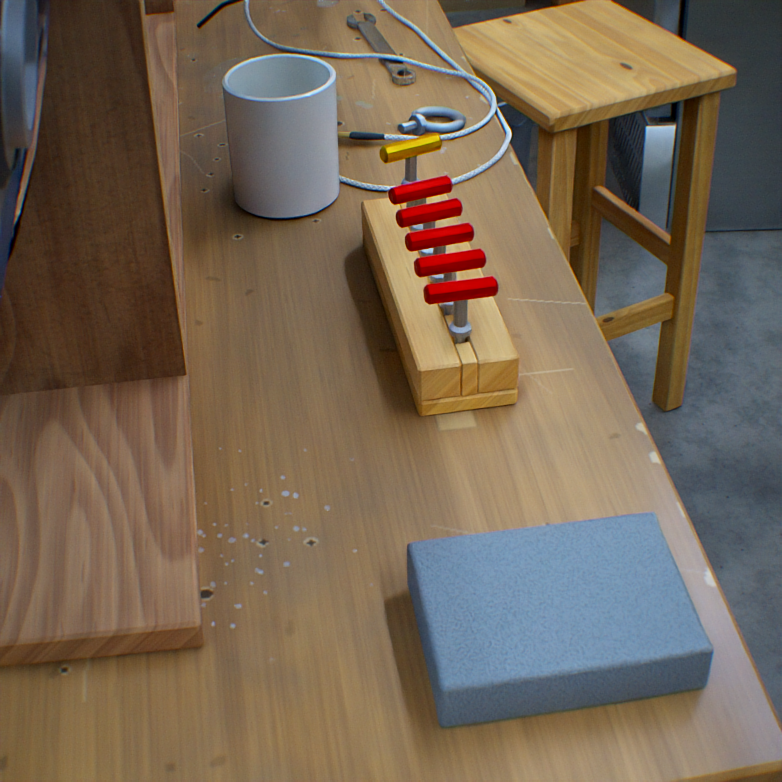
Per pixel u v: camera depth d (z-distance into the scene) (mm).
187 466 732
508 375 782
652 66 1806
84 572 668
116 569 670
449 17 3514
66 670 640
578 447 765
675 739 598
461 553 657
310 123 932
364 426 785
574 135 1741
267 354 844
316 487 744
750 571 1868
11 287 744
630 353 2290
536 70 1797
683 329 2066
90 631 636
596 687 603
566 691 602
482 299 822
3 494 717
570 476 745
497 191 1002
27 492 718
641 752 593
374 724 611
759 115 2449
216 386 819
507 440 772
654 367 2256
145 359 788
